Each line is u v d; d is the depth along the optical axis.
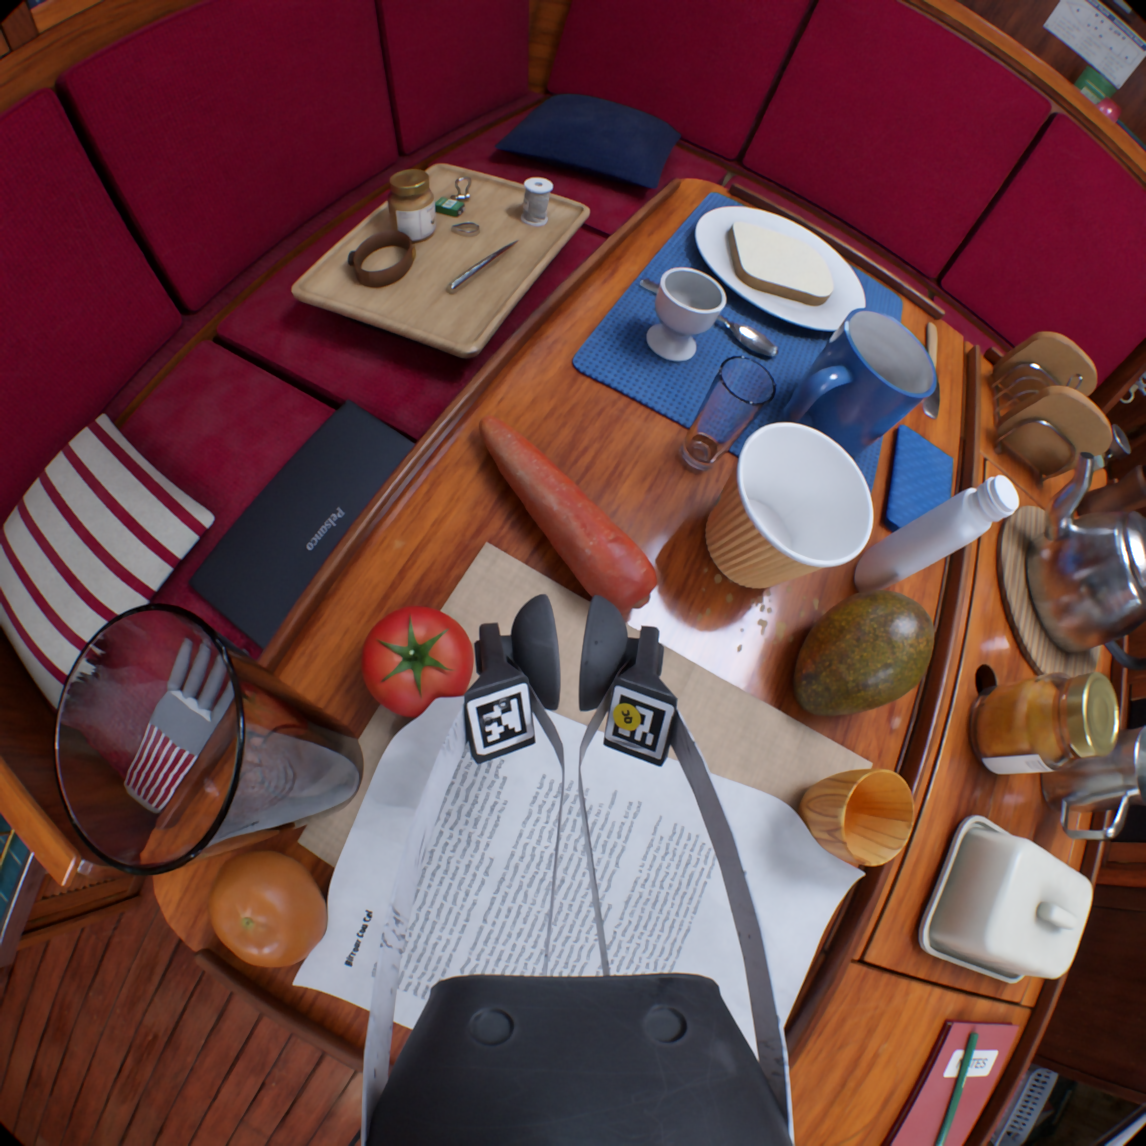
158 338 0.632
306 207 0.748
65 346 0.477
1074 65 0.557
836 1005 0.249
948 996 0.254
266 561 0.557
